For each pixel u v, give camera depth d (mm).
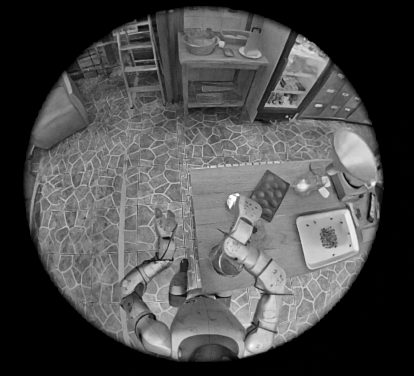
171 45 1430
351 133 531
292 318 1253
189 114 2051
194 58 1185
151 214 1543
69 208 1501
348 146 553
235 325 377
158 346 315
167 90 1939
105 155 1753
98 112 1991
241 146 1913
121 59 1536
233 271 480
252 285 627
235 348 322
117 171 1689
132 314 386
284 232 718
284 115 1929
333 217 758
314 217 746
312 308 1286
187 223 1534
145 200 1591
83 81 2241
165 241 519
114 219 1500
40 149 1734
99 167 1693
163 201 1599
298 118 2120
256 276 379
